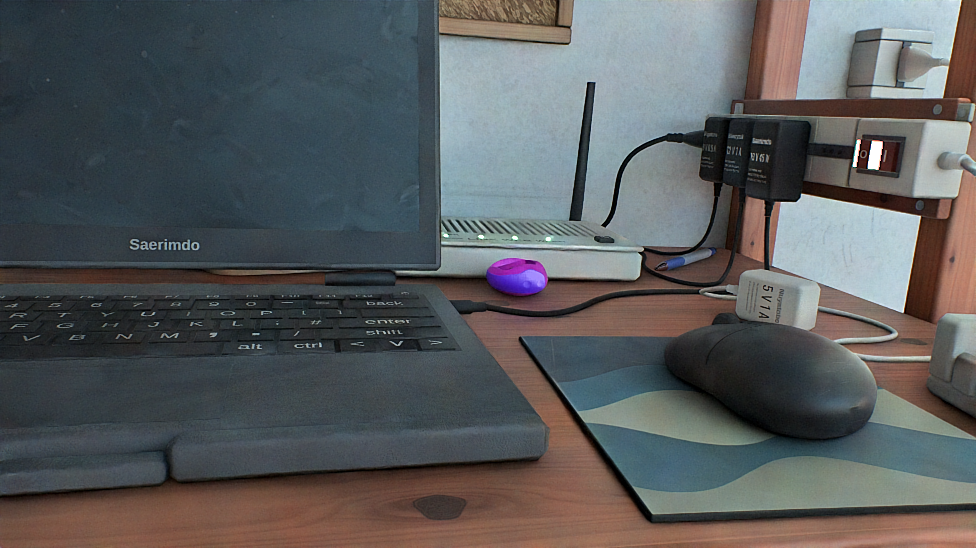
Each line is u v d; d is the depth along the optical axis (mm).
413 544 235
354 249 484
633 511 263
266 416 277
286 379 315
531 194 802
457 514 254
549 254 605
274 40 479
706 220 853
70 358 323
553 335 466
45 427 258
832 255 898
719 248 834
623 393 366
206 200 463
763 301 515
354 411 286
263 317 397
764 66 779
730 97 827
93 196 447
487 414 293
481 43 758
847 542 257
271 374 319
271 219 472
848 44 844
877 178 546
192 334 366
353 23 493
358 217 486
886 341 500
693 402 360
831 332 513
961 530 268
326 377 320
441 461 279
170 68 463
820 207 881
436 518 250
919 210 558
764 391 319
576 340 448
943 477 298
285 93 479
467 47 755
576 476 285
